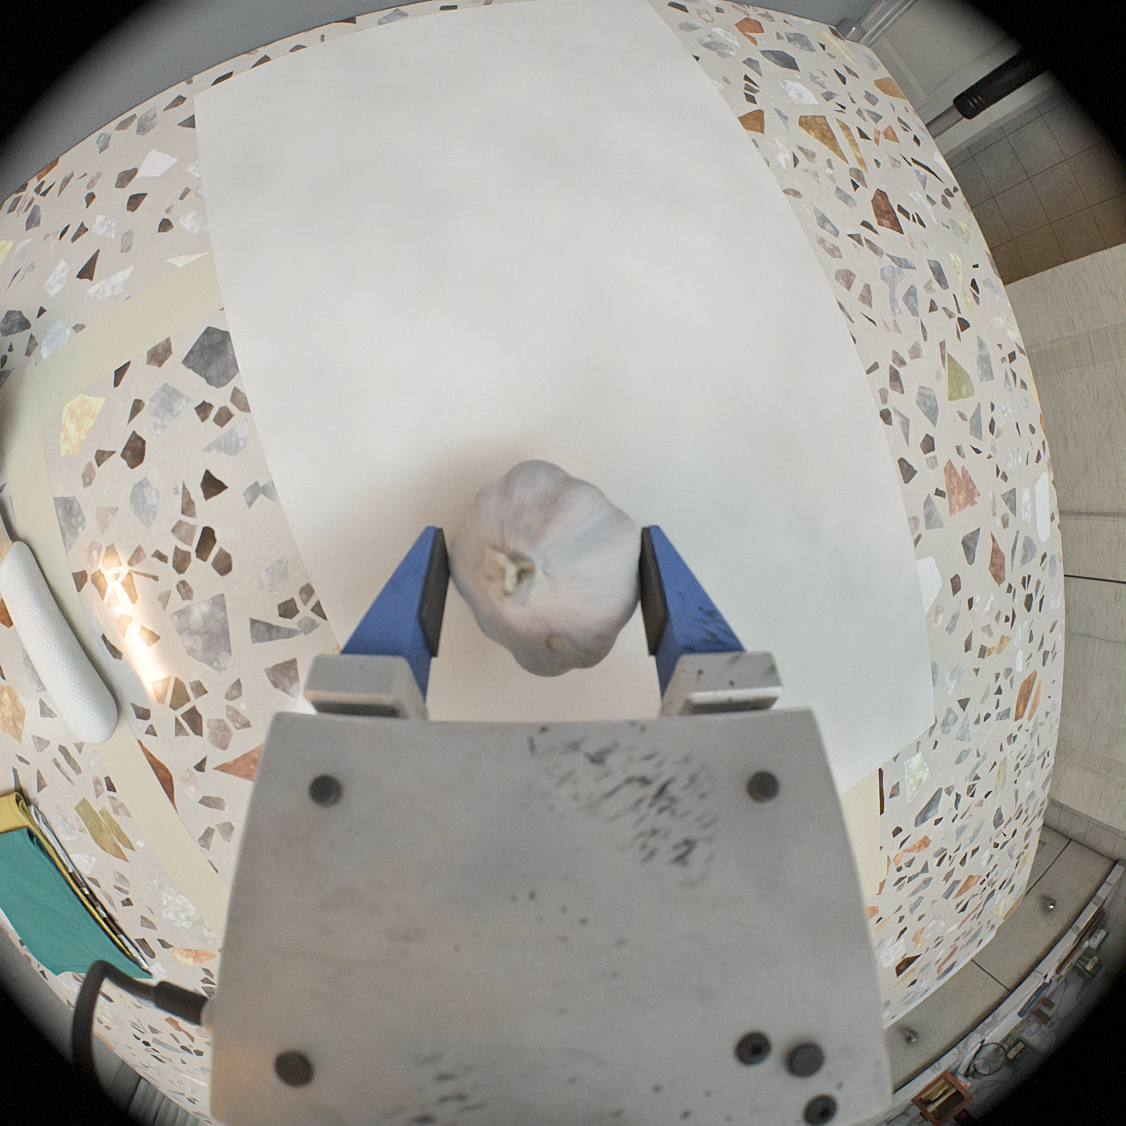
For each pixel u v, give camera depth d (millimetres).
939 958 338
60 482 172
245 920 56
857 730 258
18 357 156
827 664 248
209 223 171
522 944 59
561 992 54
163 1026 196
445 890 65
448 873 67
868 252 240
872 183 239
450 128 188
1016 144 464
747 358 225
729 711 99
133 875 191
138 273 170
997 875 339
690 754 82
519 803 75
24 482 165
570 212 204
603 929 61
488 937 60
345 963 55
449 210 194
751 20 213
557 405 211
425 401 201
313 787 73
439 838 71
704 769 80
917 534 260
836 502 241
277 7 135
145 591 187
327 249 186
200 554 192
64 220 151
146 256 169
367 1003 50
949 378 259
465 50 183
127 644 187
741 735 84
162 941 196
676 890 65
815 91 226
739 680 97
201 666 196
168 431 184
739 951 57
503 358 205
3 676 168
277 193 177
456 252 197
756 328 225
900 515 251
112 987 187
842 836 69
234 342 182
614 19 194
